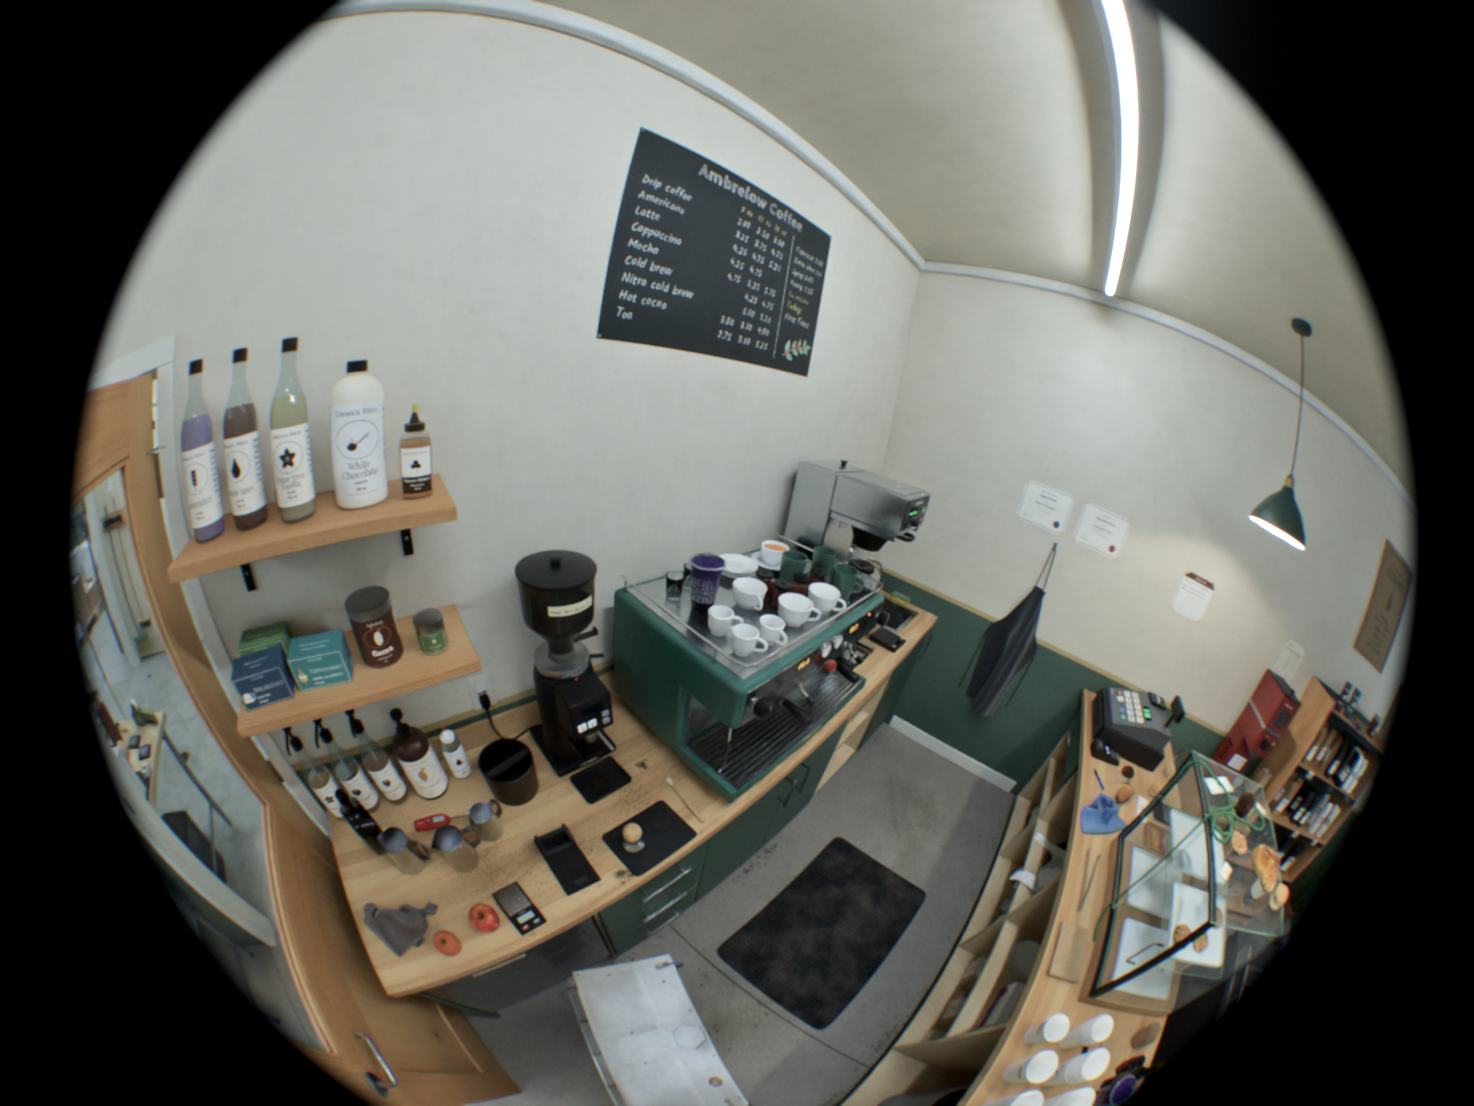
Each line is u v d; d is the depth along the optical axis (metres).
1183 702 1.220
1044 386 1.622
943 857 1.595
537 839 0.731
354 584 0.620
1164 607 1.323
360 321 0.463
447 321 0.602
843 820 1.839
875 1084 0.451
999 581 1.974
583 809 0.888
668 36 0.452
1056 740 1.785
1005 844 1.525
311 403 0.444
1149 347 1.169
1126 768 1.014
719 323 1.116
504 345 0.717
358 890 0.407
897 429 2.235
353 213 0.339
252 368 0.310
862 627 1.263
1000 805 1.900
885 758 2.288
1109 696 1.382
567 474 0.959
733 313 1.137
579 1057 0.529
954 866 1.533
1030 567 1.843
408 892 0.484
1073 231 0.910
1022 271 1.476
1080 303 1.364
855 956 1.103
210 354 0.210
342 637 0.515
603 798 0.937
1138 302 1.110
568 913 0.608
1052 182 0.701
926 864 1.563
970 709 2.168
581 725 0.870
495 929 0.488
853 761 2.250
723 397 1.248
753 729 1.200
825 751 1.521
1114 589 1.525
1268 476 0.786
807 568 1.452
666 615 1.034
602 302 0.838
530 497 0.905
